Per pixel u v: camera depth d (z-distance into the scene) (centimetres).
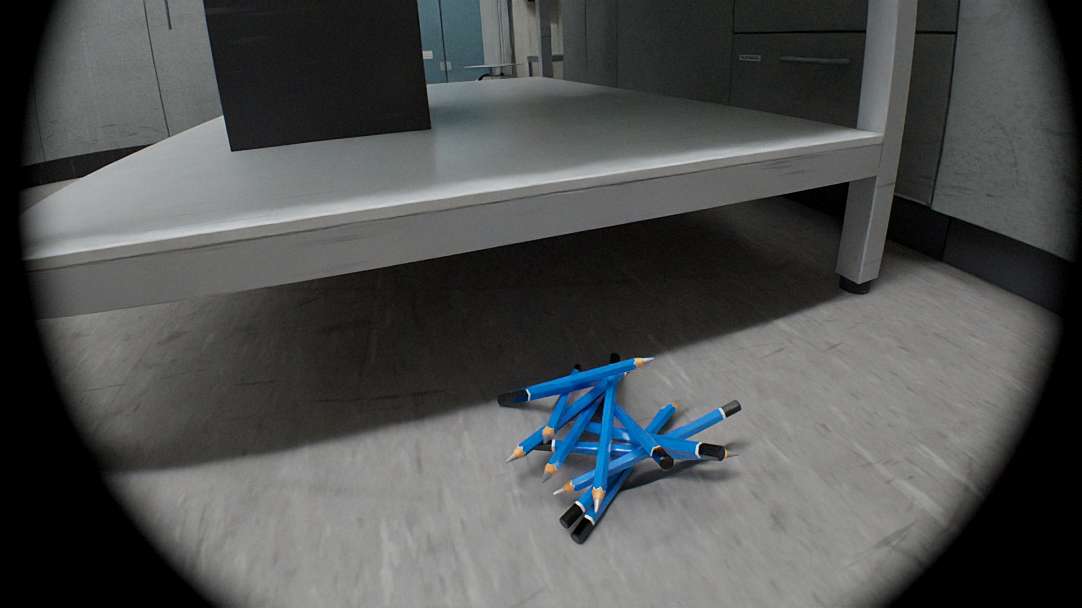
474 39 470.4
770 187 51.4
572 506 34.1
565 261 78.8
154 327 62.1
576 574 30.5
